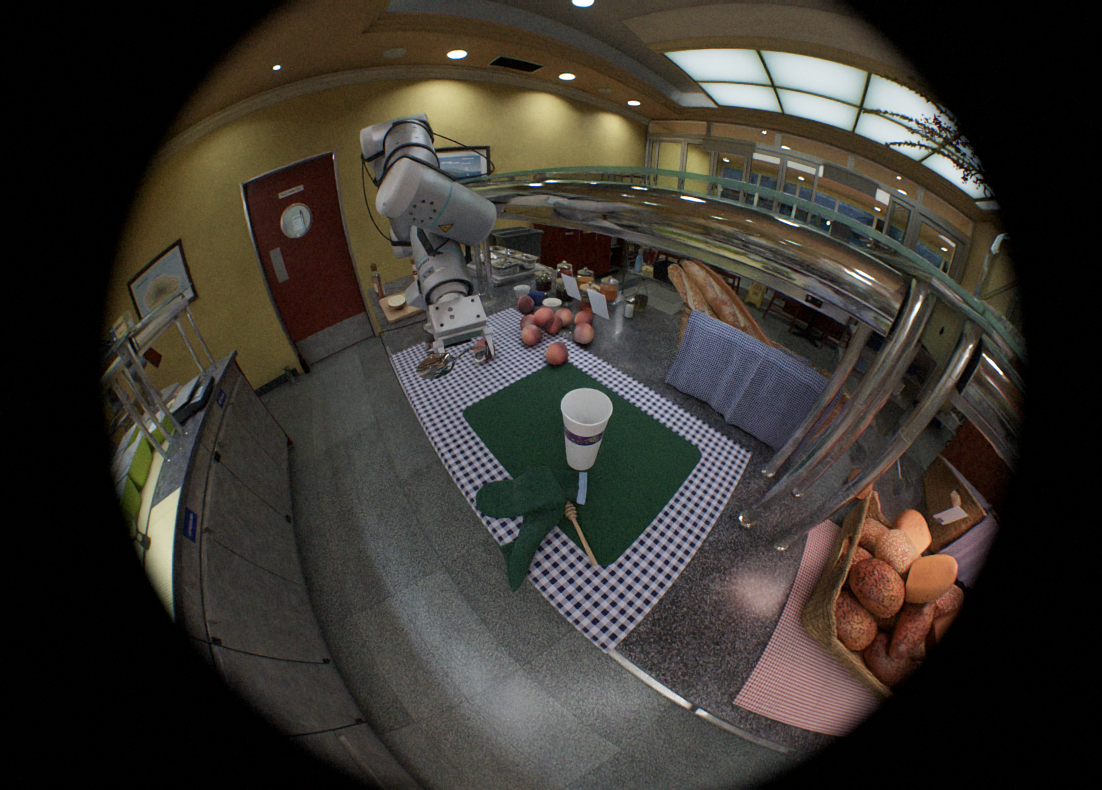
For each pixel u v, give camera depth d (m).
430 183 0.317
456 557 1.045
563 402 0.478
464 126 2.054
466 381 0.766
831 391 0.341
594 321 1.067
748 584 0.320
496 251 1.663
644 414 0.672
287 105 0.738
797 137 2.010
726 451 0.571
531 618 0.843
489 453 0.575
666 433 0.621
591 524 0.449
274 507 0.783
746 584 0.321
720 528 0.423
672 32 0.997
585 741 0.357
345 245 1.972
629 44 1.500
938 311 0.126
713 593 0.322
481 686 0.557
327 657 0.398
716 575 0.348
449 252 0.434
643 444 0.597
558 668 0.657
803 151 2.463
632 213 0.361
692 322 0.628
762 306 3.626
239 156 0.670
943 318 0.114
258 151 0.800
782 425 0.523
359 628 0.635
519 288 1.268
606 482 0.521
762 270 0.259
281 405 1.694
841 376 0.318
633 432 0.626
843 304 0.193
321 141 1.214
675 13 0.791
